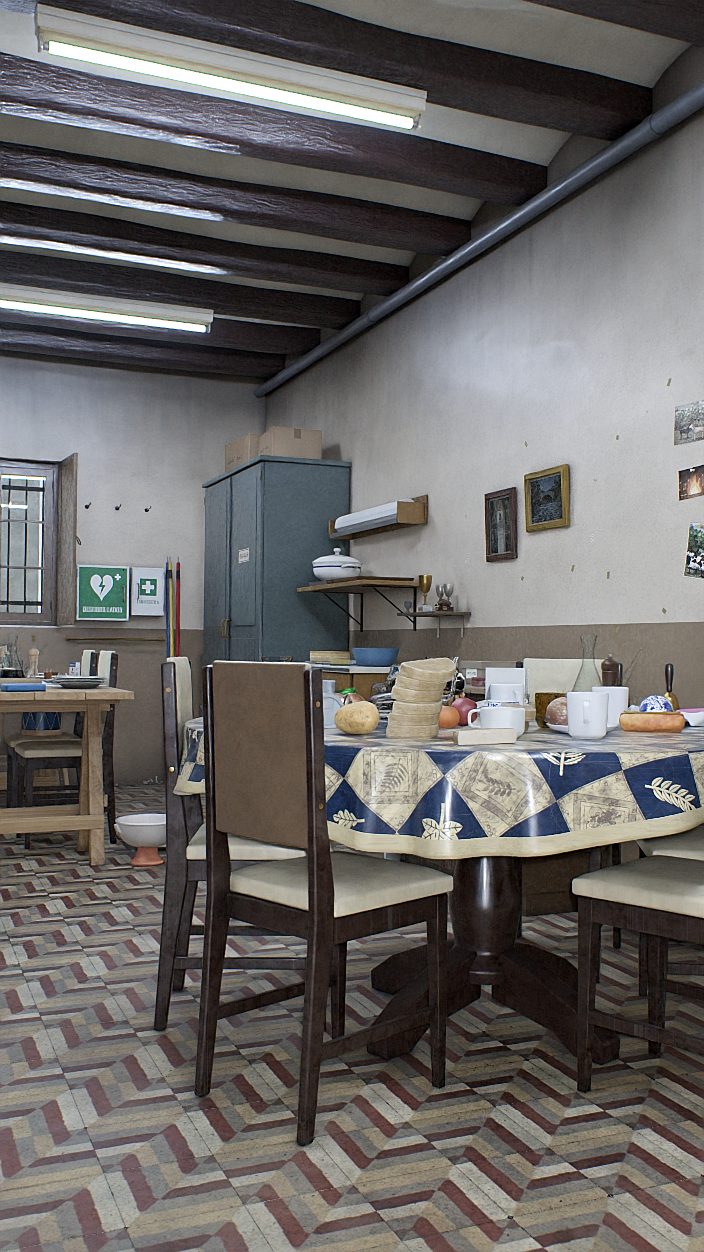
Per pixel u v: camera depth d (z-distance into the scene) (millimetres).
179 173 4589
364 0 3418
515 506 4676
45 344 6892
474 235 5074
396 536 5801
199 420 7689
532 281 4605
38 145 4372
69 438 7347
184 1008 2887
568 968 3000
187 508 7648
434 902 2365
